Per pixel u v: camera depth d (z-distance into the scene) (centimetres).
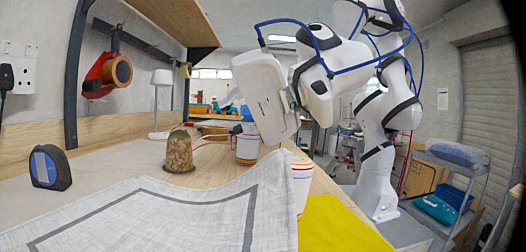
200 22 78.2
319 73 24.4
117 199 21.7
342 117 416.2
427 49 108.3
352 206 20.9
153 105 93.5
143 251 13.4
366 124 41.0
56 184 19.6
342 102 410.7
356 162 188.3
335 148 367.6
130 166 35.1
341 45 25.0
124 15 58.9
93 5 42.7
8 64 19.4
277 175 17.6
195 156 46.6
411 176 142.6
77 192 21.4
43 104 34.5
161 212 20.2
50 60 34.0
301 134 449.5
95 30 47.4
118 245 13.6
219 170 37.3
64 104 38.3
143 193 24.5
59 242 11.3
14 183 17.8
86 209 17.9
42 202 16.4
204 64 492.8
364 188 40.0
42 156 18.3
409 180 145.2
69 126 38.9
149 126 85.5
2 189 14.9
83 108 49.4
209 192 25.1
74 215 16.1
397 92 30.5
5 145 22.2
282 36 317.8
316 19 223.6
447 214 32.2
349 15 30.6
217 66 484.8
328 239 14.9
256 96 28.7
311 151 224.5
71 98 38.5
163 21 76.5
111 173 30.3
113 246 13.3
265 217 15.0
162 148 52.2
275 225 13.8
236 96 29.4
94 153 40.9
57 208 16.2
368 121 40.4
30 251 8.5
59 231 12.7
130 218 18.2
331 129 429.4
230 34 352.7
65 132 39.4
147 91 86.2
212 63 487.0
